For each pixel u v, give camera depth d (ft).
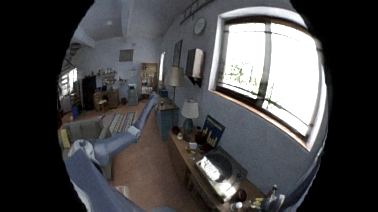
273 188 0.551
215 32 2.562
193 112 3.224
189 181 2.928
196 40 3.651
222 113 2.889
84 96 4.754
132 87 10.207
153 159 4.709
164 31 8.555
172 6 3.782
